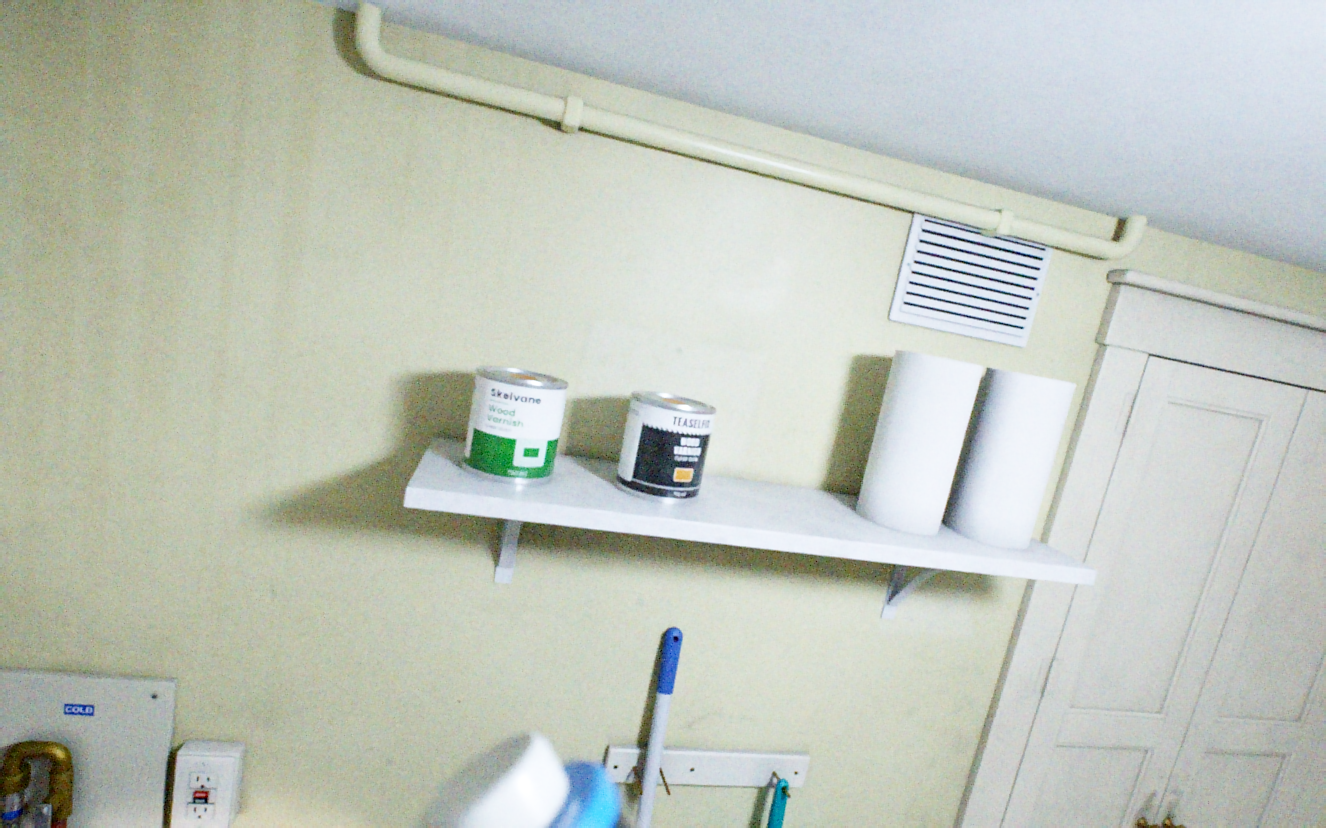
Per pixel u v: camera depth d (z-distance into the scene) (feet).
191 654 2.987
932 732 3.889
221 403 2.809
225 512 2.897
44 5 2.437
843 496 3.378
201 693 3.029
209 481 2.860
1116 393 3.595
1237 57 1.693
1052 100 2.166
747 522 2.621
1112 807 4.240
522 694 3.337
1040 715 3.938
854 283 3.252
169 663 2.976
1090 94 2.068
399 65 2.563
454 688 3.261
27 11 2.431
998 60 1.961
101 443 2.751
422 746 3.288
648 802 3.384
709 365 3.191
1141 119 2.179
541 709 3.373
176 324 2.719
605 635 3.362
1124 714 4.079
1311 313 3.826
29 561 2.785
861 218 3.194
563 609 3.290
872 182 3.022
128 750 2.967
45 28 2.450
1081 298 3.514
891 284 3.290
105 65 2.506
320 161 2.706
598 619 3.337
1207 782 4.365
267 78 2.615
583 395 3.101
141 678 2.940
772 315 3.203
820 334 3.269
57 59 2.475
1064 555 3.061
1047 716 3.950
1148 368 3.604
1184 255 3.585
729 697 3.575
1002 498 2.962
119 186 2.589
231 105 2.609
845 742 3.782
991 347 3.467
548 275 2.965
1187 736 4.209
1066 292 3.489
